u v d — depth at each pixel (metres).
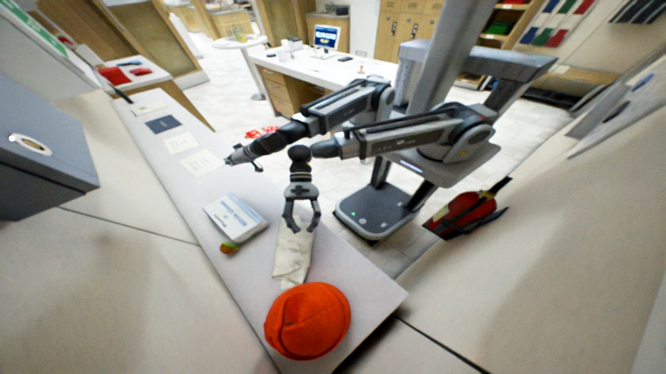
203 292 0.462
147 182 0.751
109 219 0.411
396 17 2.966
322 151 0.492
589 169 0.496
